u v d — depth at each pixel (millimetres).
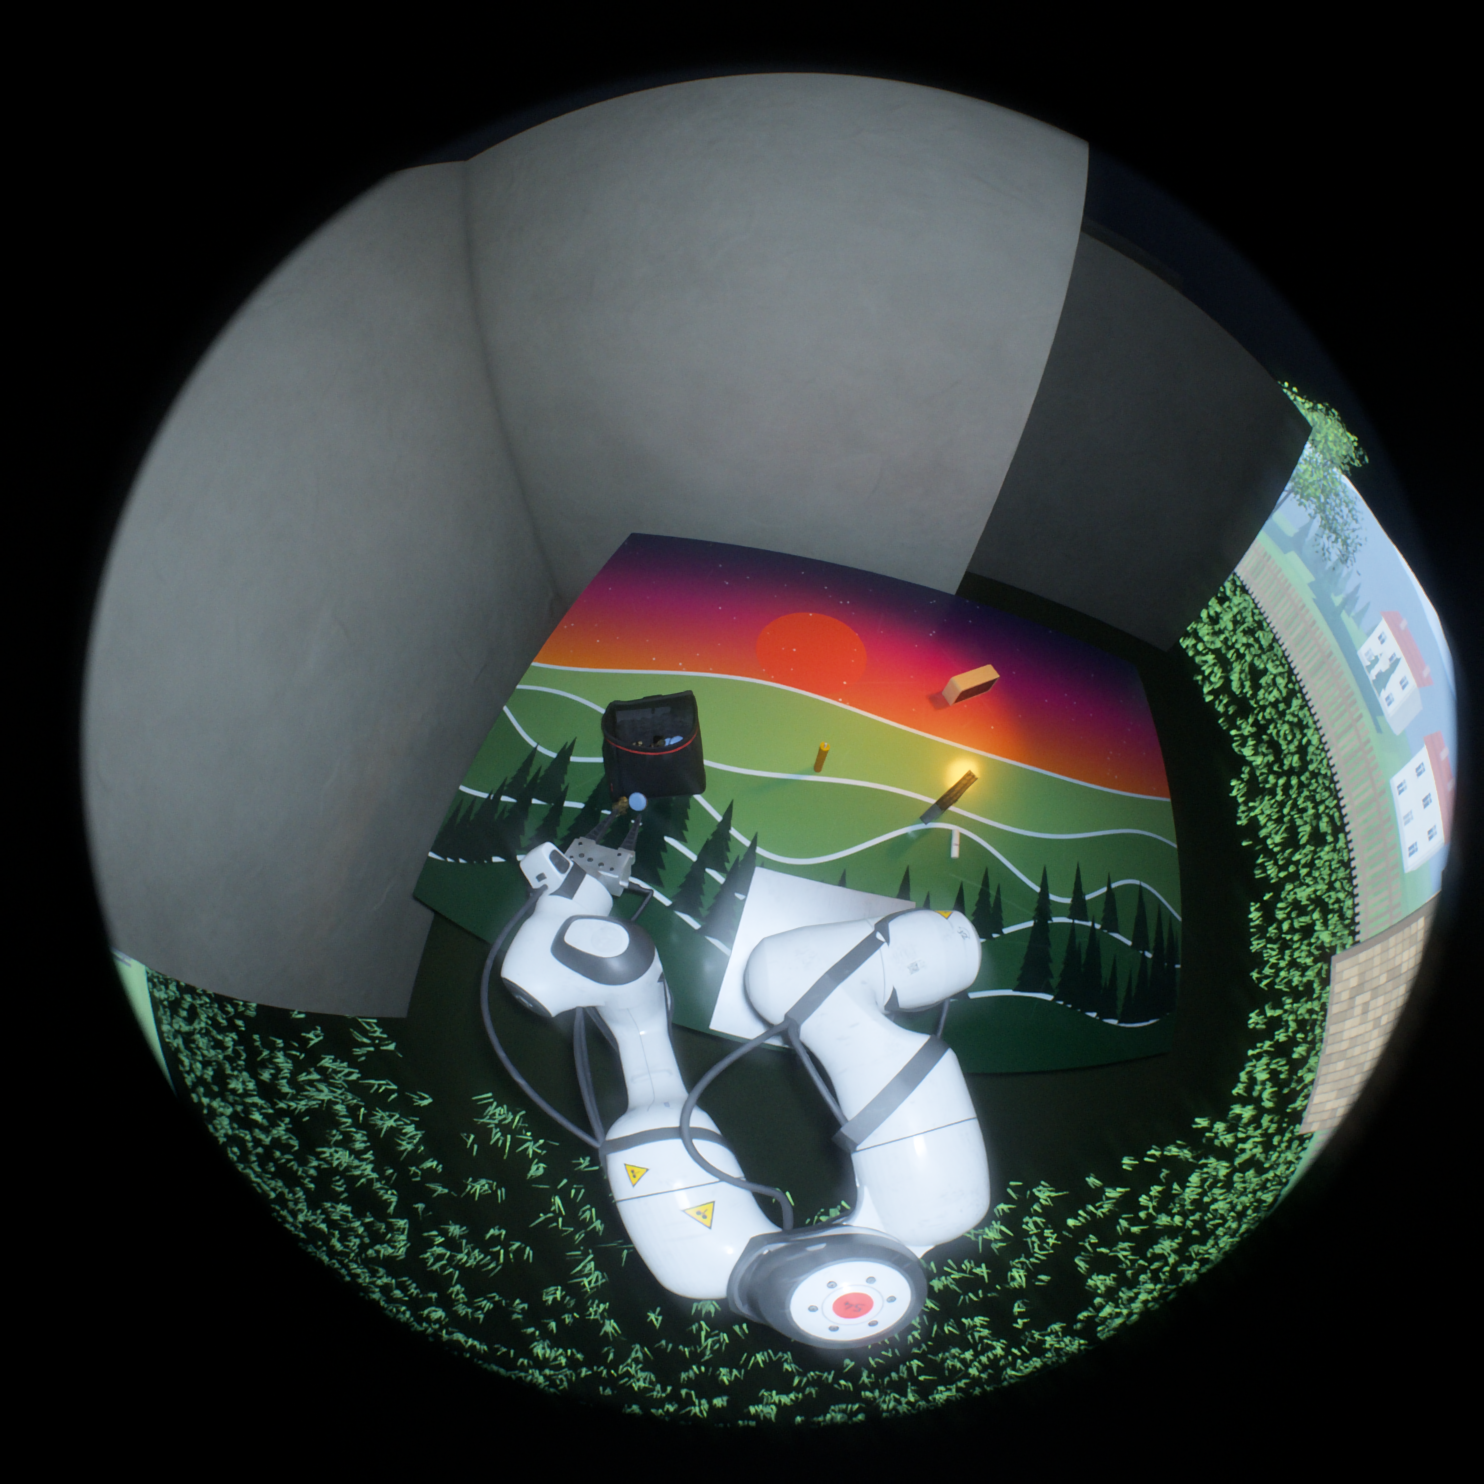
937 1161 185
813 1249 124
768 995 350
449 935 1348
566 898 444
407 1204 531
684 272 638
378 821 1061
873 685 1025
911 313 666
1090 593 2400
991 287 516
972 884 786
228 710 423
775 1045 628
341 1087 798
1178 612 2150
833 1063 297
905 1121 221
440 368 696
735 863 797
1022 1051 603
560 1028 1233
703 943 718
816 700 994
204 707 336
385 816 1095
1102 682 1100
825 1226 164
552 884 460
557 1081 1120
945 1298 505
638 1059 372
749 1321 496
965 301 583
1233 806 1792
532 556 1637
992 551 2436
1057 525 2087
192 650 267
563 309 722
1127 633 2540
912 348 760
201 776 335
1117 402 1235
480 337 754
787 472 1217
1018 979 682
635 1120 240
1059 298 455
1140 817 867
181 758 261
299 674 664
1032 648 1141
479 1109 984
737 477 1266
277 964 529
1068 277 380
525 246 465
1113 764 947
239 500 274
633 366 930
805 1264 109
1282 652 3193
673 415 1085
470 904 707
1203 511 1441
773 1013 348
